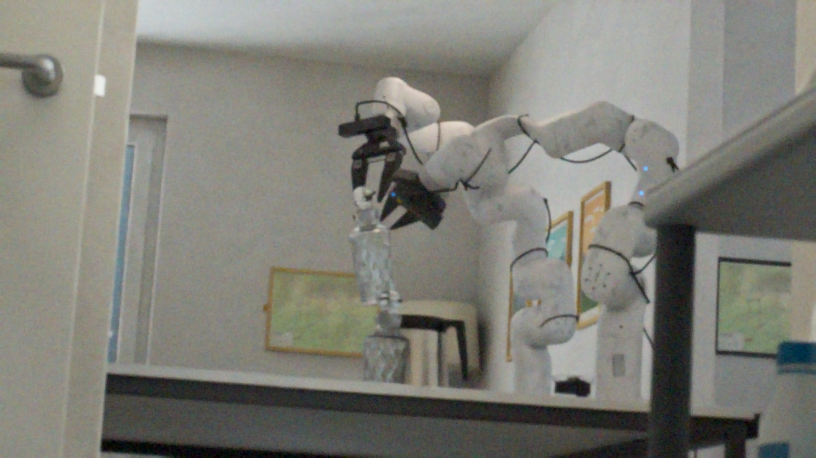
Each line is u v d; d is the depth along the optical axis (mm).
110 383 3732
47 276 2564
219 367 8746
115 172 3042
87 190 3028
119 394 3756
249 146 8989
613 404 3911
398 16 8389
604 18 7352
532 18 8324
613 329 4485
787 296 7586
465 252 9075
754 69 7770
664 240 1684
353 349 8872
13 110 2600
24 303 2550
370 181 9062
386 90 5056
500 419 3869
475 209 5320
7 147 2588
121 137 3056
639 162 4548
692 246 1686
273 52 9039
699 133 6238
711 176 1542
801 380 1589
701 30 6315
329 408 3807
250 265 8872
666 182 1664
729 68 7751
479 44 8746
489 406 3870
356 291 8932
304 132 9052
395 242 9022
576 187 7503
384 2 8203
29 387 2528
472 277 9056
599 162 7216
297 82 9096
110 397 4217
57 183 2592
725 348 7494
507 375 8305
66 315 2558
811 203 1575
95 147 3045
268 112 9040
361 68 9169
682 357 1660
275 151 9007
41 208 2581
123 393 3735
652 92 6646
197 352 8742
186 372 3756
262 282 8866
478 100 9244
